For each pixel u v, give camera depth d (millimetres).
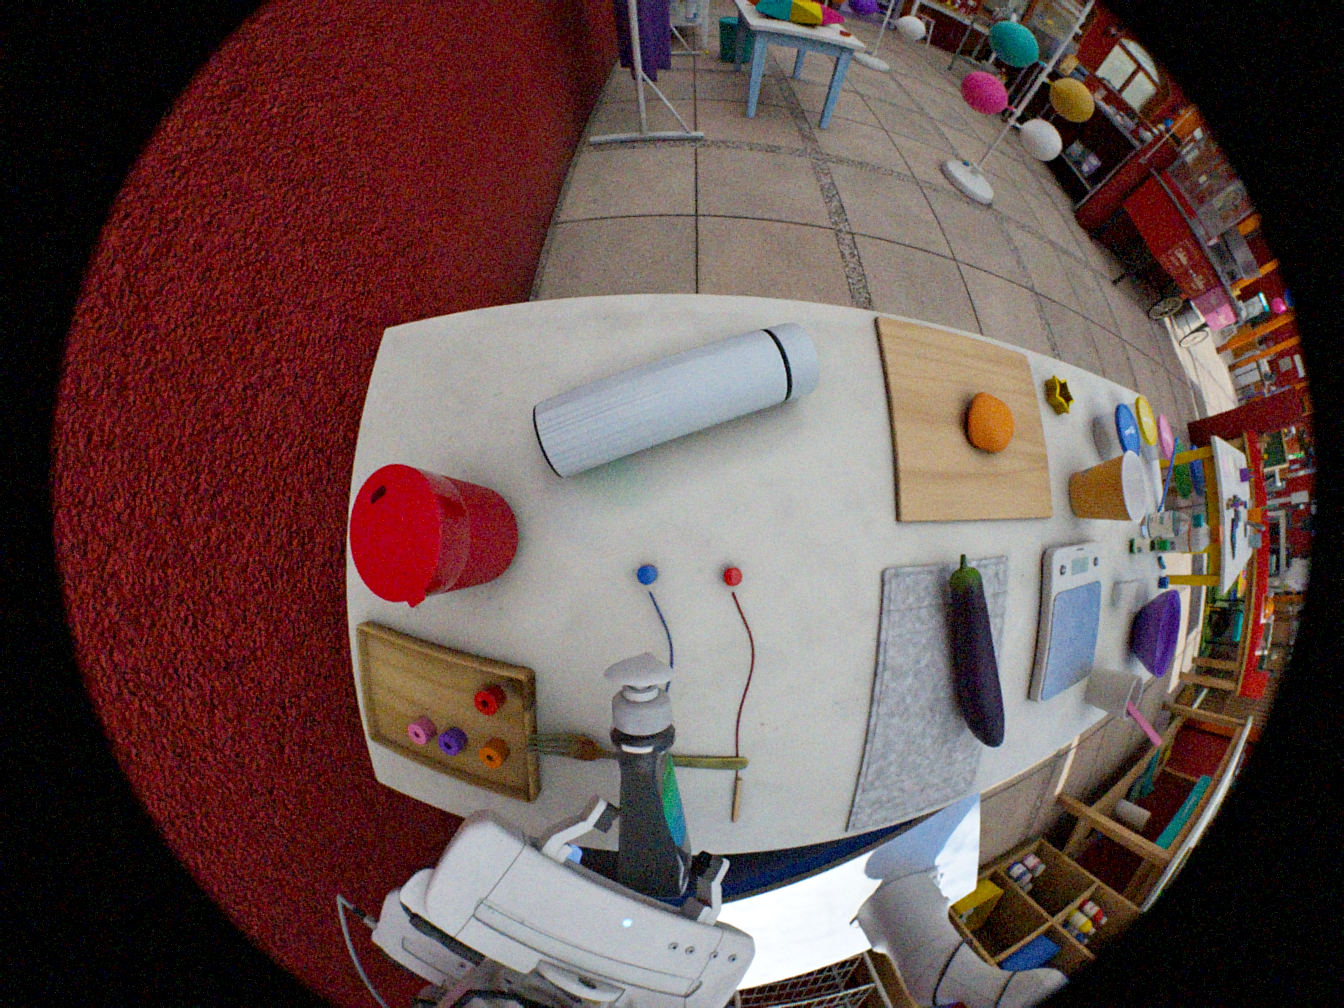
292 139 132
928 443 299
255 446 217
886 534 294
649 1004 51
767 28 650
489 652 278
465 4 223
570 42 707
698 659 278
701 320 327
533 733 255
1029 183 1190
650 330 325
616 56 1283
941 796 239
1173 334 1072
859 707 268
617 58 1313
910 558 290
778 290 957
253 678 172
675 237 992
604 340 324
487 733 259
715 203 1020
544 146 822
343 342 340
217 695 116
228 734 110
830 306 331
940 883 262
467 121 443
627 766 151
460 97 386
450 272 563
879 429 309
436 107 342
